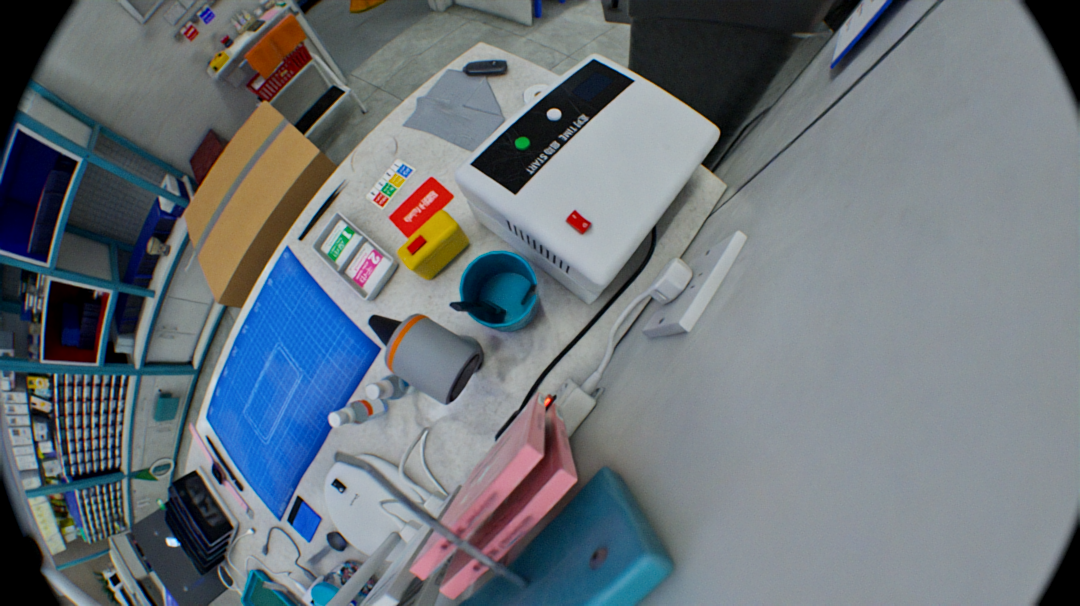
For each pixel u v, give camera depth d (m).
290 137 0.741
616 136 0.293
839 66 0.174
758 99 0.648
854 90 0.123
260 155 0.736
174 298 0.908
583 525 0.098
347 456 0.089
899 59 0.068
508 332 0.385
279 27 0.682
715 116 0.791
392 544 0.307
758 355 0.104
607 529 0.083
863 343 0.056
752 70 0.556
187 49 0.439
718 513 0.067
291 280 0.390
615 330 0.332
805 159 0.167
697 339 0.172
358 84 1.452
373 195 0.404
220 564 0.309
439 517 0.188
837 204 0.101
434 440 0.370
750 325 0.124
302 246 0.399
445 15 1.527
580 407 0.268
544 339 0.385
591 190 0.286
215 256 0.696
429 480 0.363
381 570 0.343
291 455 0.360
